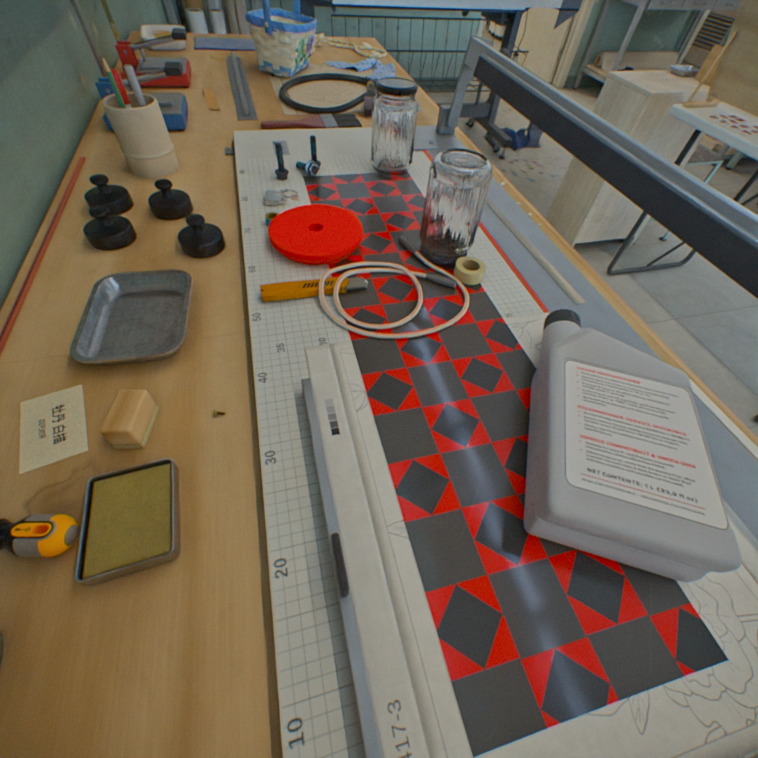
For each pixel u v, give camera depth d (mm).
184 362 451
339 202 664
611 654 285
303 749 244
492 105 2905
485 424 401
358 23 3313
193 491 358
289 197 664
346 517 334
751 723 267
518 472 370
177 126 831
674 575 308
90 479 341
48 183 659
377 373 435
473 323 496
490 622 292
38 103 674
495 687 268
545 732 256
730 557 274
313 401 383
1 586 304
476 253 596
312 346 455
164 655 283
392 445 379
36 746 252
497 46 5094
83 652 282
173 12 2015
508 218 668
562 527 308
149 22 1627
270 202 639
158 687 272
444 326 482
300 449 371
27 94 646
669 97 1621
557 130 547
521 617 295
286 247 536
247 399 425
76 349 426
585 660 281
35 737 254
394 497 347
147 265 556
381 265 555
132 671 277
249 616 301
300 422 390
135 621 295
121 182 694
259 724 263
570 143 528
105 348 454
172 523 322
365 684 250
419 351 460
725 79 1464
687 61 5073
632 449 324
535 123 585
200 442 389
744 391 1622
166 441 388
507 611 297
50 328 471
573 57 3930
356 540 323
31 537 299
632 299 1962
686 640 293
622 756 252
